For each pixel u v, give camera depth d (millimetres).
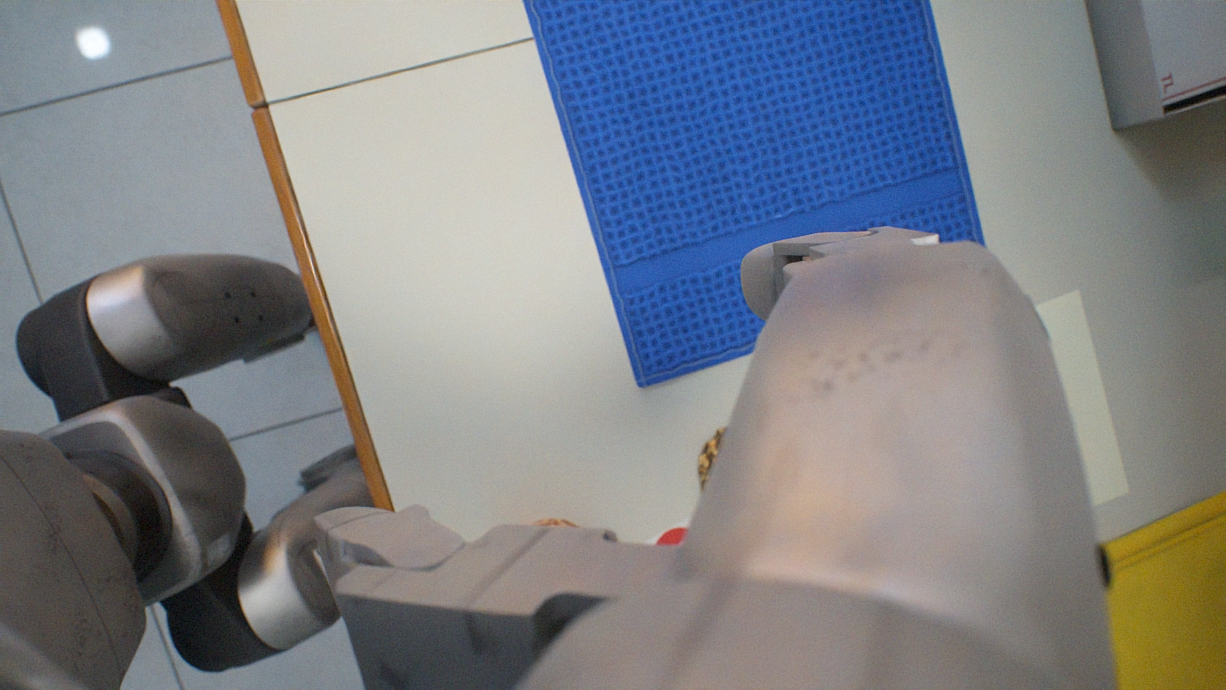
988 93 458
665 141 438
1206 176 480
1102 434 488
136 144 1139
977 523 60
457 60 424
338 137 421
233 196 1161
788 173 447
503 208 434
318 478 825
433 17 420
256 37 411
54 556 326
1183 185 478
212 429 520
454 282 436
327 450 1215
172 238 1158
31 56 1111
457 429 444
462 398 443
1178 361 490
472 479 448
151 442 456
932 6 449
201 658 533
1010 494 62
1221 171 480
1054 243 473
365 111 421
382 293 432
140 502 434
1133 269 480
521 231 437
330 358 432
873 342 80
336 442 1215
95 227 1144
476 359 441
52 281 1145
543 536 105
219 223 1163
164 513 451
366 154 423
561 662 52
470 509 450
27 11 1104
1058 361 480
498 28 424
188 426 491
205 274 563
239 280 599
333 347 432
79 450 444
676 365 452
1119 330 484
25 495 328
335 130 420
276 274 671
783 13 438
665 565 90
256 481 1208
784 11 438
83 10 1112
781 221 450
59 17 1110
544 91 430
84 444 446
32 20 1106
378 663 100
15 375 1153
